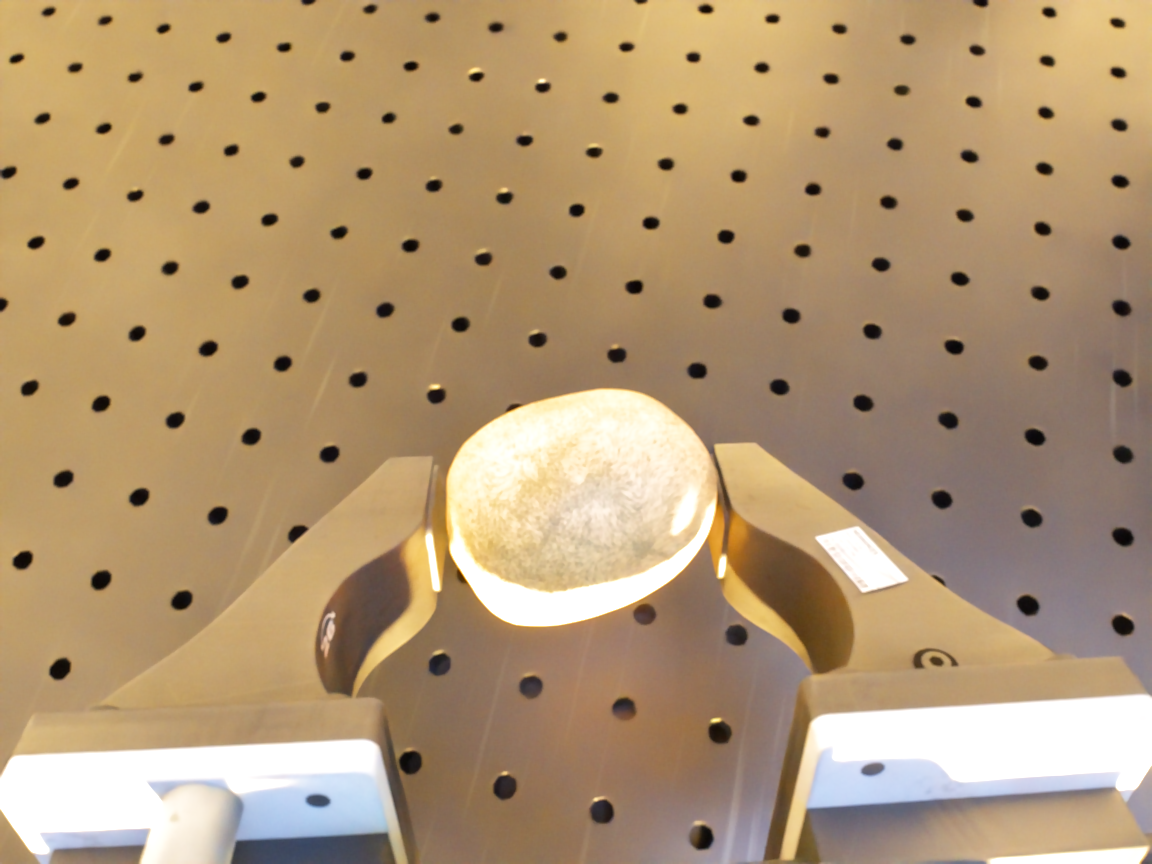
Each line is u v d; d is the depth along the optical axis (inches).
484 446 6.16
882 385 10.78
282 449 10.64
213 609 9.86
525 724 9.27
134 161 12.54
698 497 5.94
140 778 3.96
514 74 13.02
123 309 11.52
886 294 11.31
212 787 3.97
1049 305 11.19
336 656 5.58
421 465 6.59
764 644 9.55
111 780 3.95
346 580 5.57
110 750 4.08
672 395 10.80
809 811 4.37
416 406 10.83
